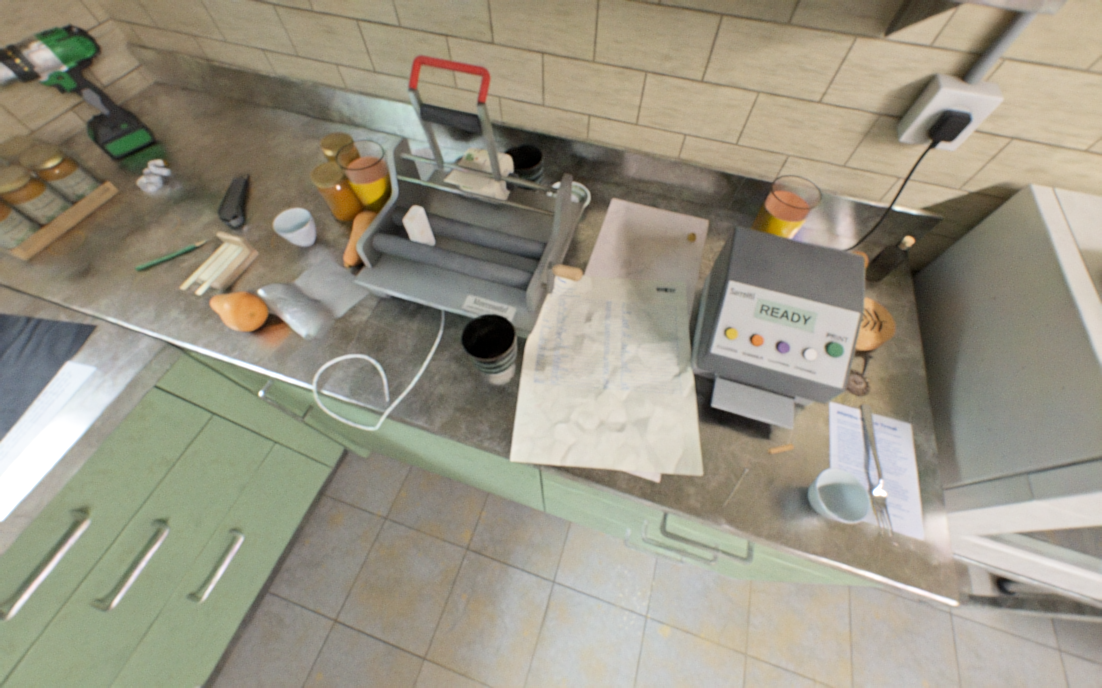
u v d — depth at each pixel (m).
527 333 0.678
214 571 0.971
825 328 0.582
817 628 1.224
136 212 0.870
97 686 0.778
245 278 0.785
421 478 1.427
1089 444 0.487
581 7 0.679
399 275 0.725
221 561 0.983
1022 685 1.163
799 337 0.585
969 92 0.579
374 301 0.762
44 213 0.807
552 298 0.762
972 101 0.585
